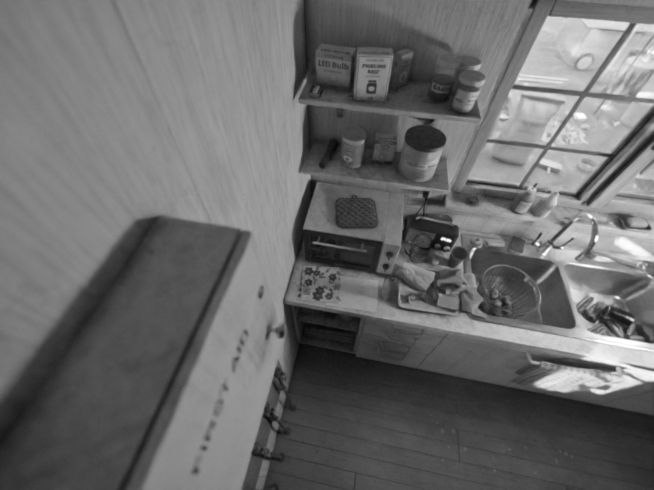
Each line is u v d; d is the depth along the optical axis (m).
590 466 1.821
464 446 1.872
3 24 0.247
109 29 0.340
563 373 1.387
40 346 0.320
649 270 1.565
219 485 0.488
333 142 1.376
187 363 0.342
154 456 0.291
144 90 0.403
